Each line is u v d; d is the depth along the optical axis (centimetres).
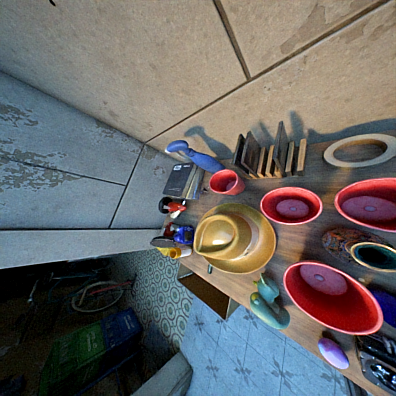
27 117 36.8
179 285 135.6
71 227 45.0
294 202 32.6
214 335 98.2
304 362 66.8
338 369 21.3
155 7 18.0
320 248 27.4
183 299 126.7
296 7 16.1
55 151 41.1
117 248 54.6
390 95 24.0
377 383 16.9
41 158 39.2
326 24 17.0
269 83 25.5
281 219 29.1
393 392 16.1
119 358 131.1
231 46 20.9
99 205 50.5
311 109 29.6
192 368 100.4
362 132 33.7
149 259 186.2
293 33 18.3
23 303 178.4
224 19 18.4
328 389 59.8
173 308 130.7
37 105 38.0
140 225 63.1
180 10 17.9
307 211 30.3
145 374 126.0
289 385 67.4
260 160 38.0
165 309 136.9
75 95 37.8
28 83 36.2
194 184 56.4
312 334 24.2
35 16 21.2
